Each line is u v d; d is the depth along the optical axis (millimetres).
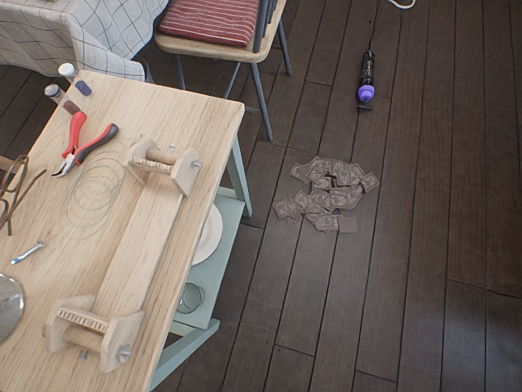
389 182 1147
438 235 1065
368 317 976
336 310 988
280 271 1041
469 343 935
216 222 831
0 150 1275
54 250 394
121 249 381
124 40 651
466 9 1475
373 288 1008
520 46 1373
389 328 961
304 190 1149
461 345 934
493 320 956
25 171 411
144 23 677
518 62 1339
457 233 1065
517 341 931
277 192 1151
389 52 1388
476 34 1411
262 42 839
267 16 771
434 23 1447
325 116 1292
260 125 1268
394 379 908
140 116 468
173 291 368
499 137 1201
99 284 375
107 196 419
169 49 859
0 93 1393
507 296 981
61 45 565
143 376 336
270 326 978
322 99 1303
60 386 335
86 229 403
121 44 646
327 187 1143
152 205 401
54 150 451
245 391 913
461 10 1473
